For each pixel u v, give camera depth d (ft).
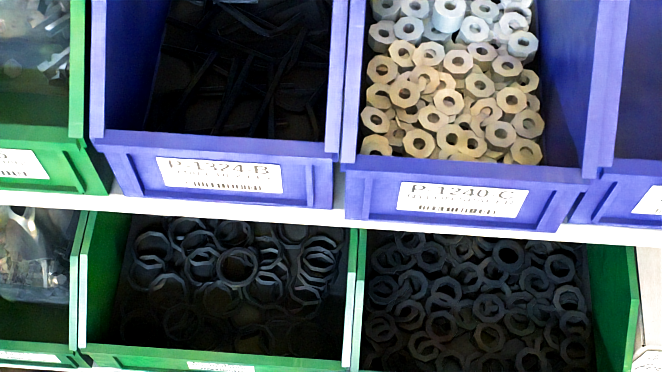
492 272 2.365
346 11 1.090
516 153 1.278
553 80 1.300
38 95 1.366
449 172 1.103
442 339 2.256
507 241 2.363
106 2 1.101
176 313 2.307
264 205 1.261
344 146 1.106
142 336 2.276
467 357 2.234
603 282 2.249
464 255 2.390
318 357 2.233
